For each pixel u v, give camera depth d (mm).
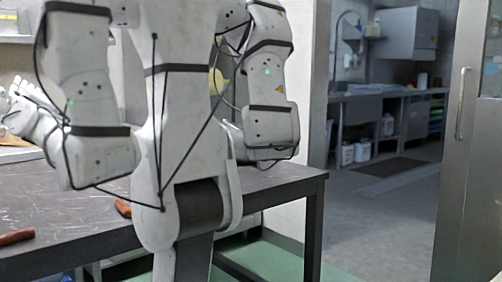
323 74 2380
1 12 1994
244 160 1619
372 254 2637
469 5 1636
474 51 1643
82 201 1196
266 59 933
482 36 1615
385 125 5477
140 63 2436
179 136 888
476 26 1627
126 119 2674
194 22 897
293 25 2397
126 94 2628
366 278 2344
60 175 791
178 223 881
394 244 2784
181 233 899
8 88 2238
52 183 1368
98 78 736
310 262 1591
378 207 3490
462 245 1776
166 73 854
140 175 891
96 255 997
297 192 1451
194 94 906
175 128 882
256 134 908
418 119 5711
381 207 3491
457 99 1715
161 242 860
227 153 969
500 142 1615
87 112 726
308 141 2412
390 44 5555
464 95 1693
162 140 864
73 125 738
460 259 1790
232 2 958
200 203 913
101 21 737
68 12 707
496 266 1683
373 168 4756
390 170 4667
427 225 3112
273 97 914
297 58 2405
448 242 1820
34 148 1857
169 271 958
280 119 898
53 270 935
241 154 1597
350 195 3799
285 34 965
